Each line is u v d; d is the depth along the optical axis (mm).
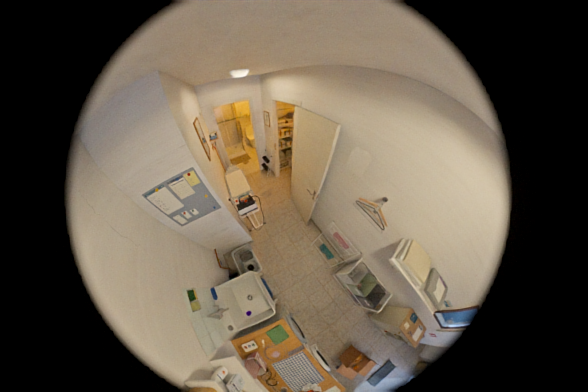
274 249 2091
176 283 573
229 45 267
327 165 1192
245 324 805
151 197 576
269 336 657
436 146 373
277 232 2316
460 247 284
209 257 1372
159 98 298
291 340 643
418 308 575
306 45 335
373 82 519
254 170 3546
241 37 219
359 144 904
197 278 870
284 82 1280
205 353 282
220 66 591
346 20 100
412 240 669
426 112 341
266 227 2380
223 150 2445
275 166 3044
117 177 316
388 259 992
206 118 1759
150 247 507
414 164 552
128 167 358
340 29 152
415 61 138
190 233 1080
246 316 980
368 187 1003
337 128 863
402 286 829
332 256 1595
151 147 419
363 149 891
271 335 665
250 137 4156
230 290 1145
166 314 306
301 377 333
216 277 1233
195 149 743
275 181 3245
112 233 227
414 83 306
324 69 752
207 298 797
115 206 297
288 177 3357
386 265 1033
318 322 1245
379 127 676
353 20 91
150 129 360
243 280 1286
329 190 1571
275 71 1284
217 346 416
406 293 770
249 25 149
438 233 467
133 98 192
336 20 111
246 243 2069
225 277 1466
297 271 1835
